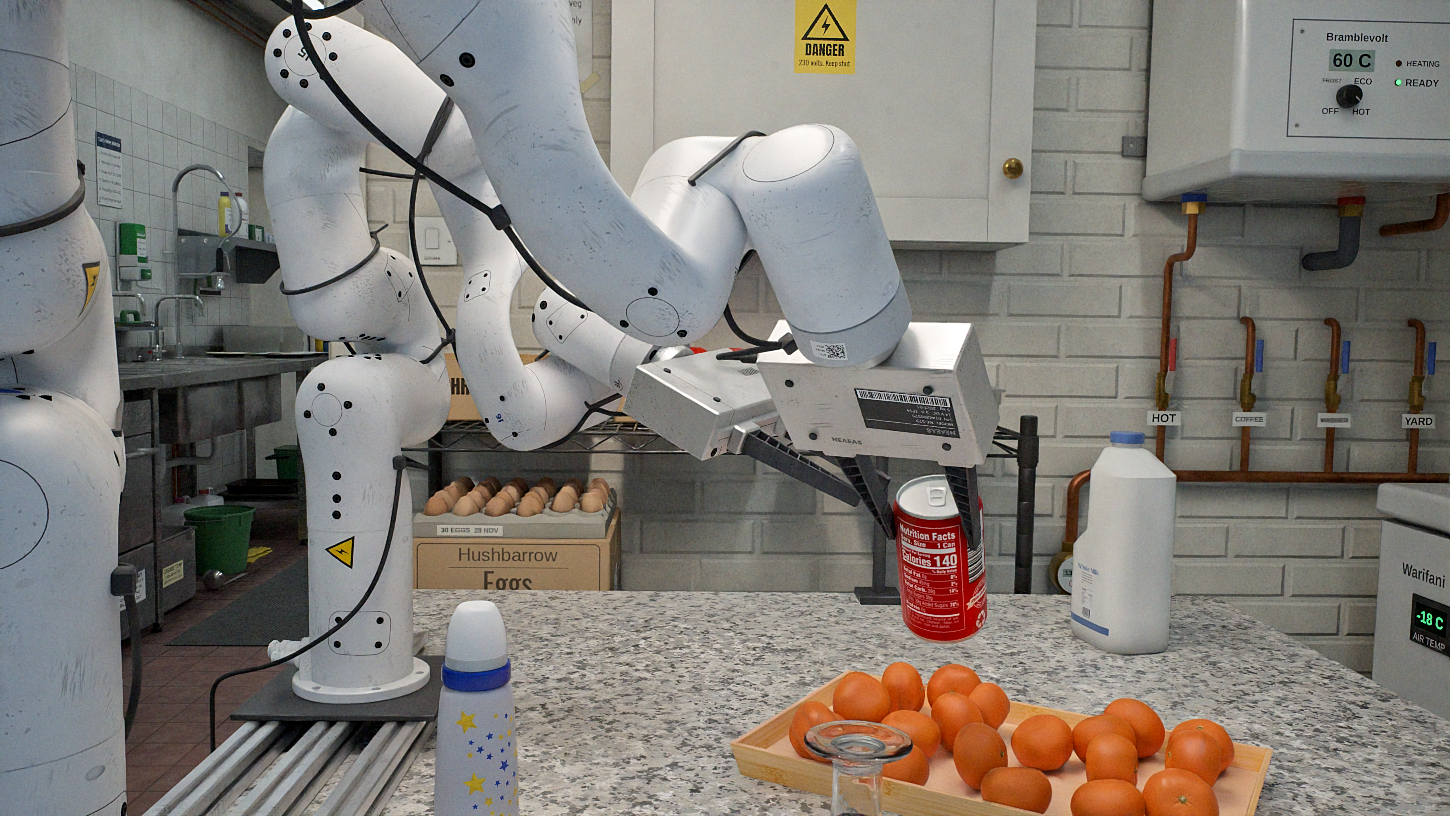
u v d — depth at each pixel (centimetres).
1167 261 204.9
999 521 211.8
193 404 440.6
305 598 442.2
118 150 484.7
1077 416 210.7
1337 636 216.0
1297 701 117.9
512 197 59.9
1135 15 205.1
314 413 101.1
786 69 184.8
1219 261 209.3
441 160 96.3
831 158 61.1
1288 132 171.8
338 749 97.7
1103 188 207.5
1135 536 132.1
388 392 102.8
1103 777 88.1
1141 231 208.3
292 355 549.3
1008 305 208.6
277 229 102.6
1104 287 208.9
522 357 199.9
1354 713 114.5
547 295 100.1
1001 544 212.2
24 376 57.8
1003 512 211.7
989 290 208.2
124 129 490.6
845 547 211.2
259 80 644.7
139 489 375.5
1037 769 86.9
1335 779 97.6
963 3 185.0
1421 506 185.6
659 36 183.7
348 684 103.5
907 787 88.0
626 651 132.1
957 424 70.9
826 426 76.7
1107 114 206.4
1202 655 133.9
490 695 78.6
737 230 65.2
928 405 70.6
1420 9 171.0
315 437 101.7
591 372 99.1
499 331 98.0
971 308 208.4
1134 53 205.7
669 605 153.6
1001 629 144.1
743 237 66.2
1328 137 172.0
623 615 148.1
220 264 528.7
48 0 49.5
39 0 48.8
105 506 50.0
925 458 74.8
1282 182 177.5
